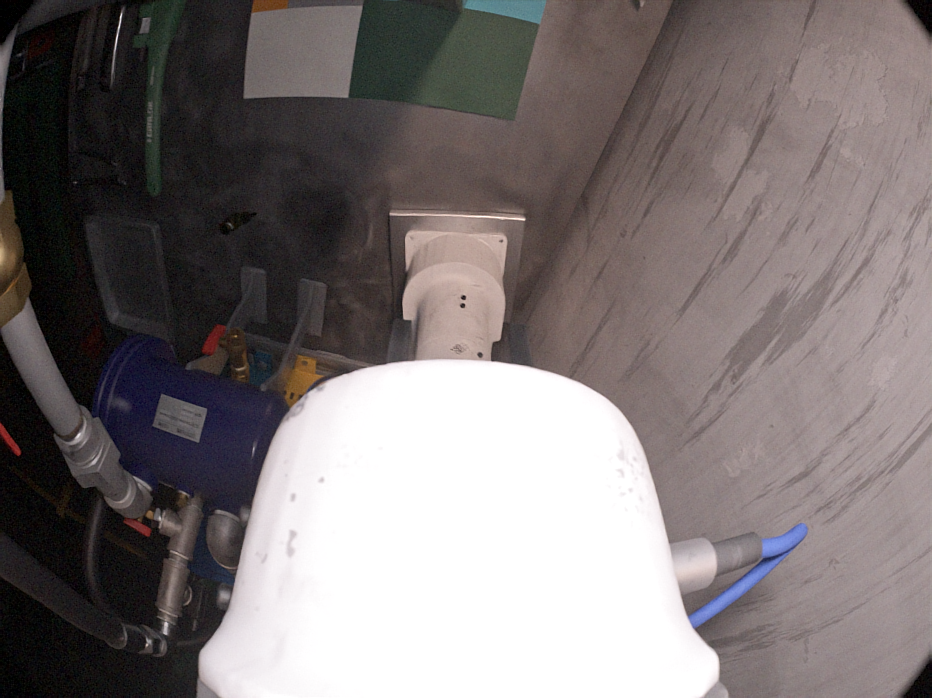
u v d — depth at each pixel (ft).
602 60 1.141
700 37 0.852
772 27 0.526
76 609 0.421
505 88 1.237
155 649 0.818
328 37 1.052
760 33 0.580
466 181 1.516
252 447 1.110
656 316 1.026
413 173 1.486
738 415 0.674
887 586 0.207
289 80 1.154
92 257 1.461
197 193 1.443
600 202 1.479
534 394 0.194
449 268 1.463
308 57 1.099
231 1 0.851
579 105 1.281
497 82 1.221
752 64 0.645
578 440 0.178
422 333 1.334
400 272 1.757
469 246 1.553
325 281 1.834
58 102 2.012
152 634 0.860
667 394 0.916
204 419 1.086
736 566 0.186
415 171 1.480
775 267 0.630
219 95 1.145
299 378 2.172
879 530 0.276
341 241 1.689
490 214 1.593
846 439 0.404
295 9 0.943
